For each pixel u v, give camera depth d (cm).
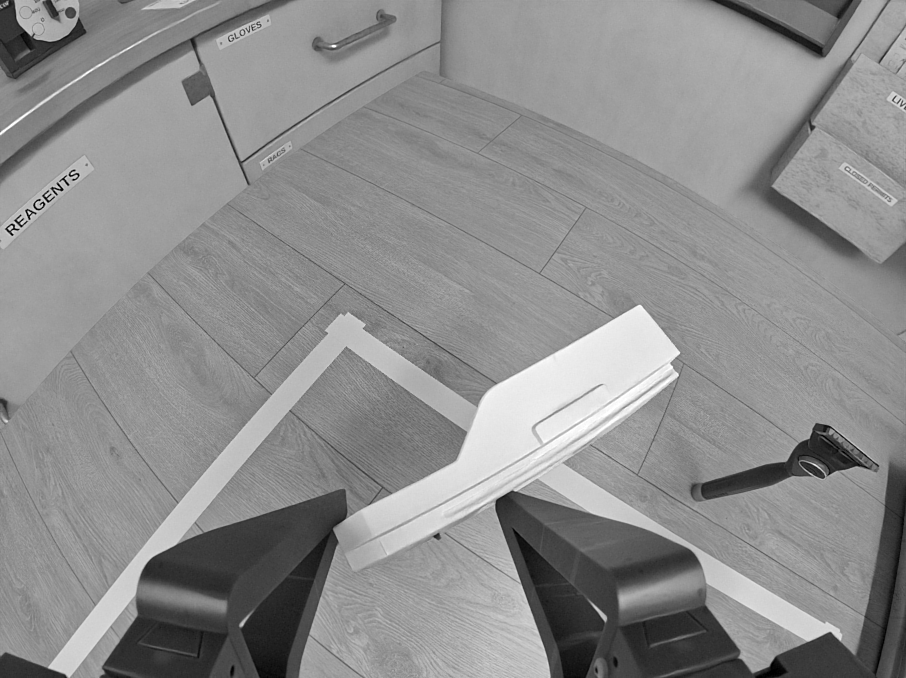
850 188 47.3
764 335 34.2
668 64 60.0
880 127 39.9
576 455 28.7
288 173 42.9
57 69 31.1
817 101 46.9
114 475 26.1
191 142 48.6
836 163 46.6
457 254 37.5
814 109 48.1
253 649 7.5
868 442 28.4
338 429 29.2
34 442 26.5
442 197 41.2
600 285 36.3
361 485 27.3
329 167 43.4
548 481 27.7
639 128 73.6
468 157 44.6
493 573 24.6
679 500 26.8
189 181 51.9
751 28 46.2
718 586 23.4
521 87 83.0
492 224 39.5
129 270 50.2
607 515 26.4
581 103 77.5
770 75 49.5
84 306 45.7
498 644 22.2
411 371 31.7
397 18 66.7
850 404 30.5
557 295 35.6
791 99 49.8
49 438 26.9
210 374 30.9
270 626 8.1
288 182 42.1
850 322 35.5
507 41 75.6
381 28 60.2
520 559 10.8
